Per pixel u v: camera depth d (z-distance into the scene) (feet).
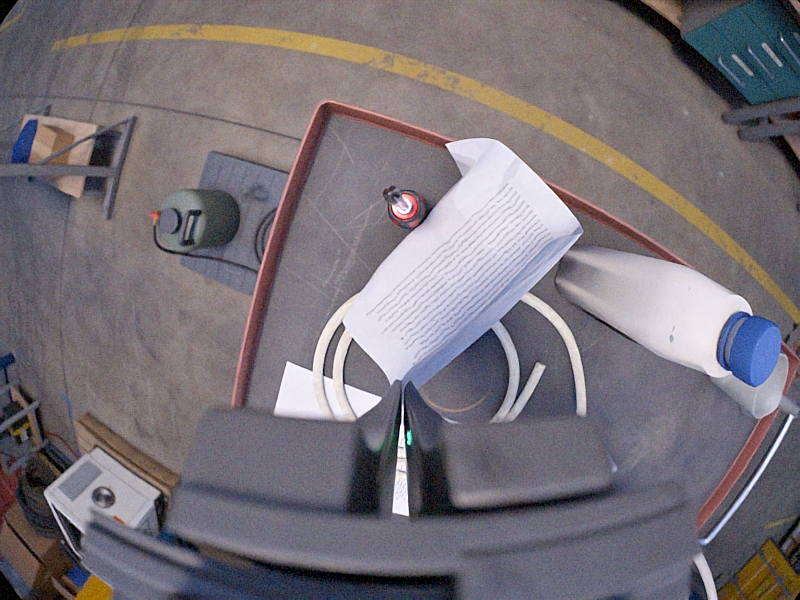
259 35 3.430
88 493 3.420
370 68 3.549
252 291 3.830
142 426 4.778
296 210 1.118
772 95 2.064
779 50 1.332
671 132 3.521
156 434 4.790
